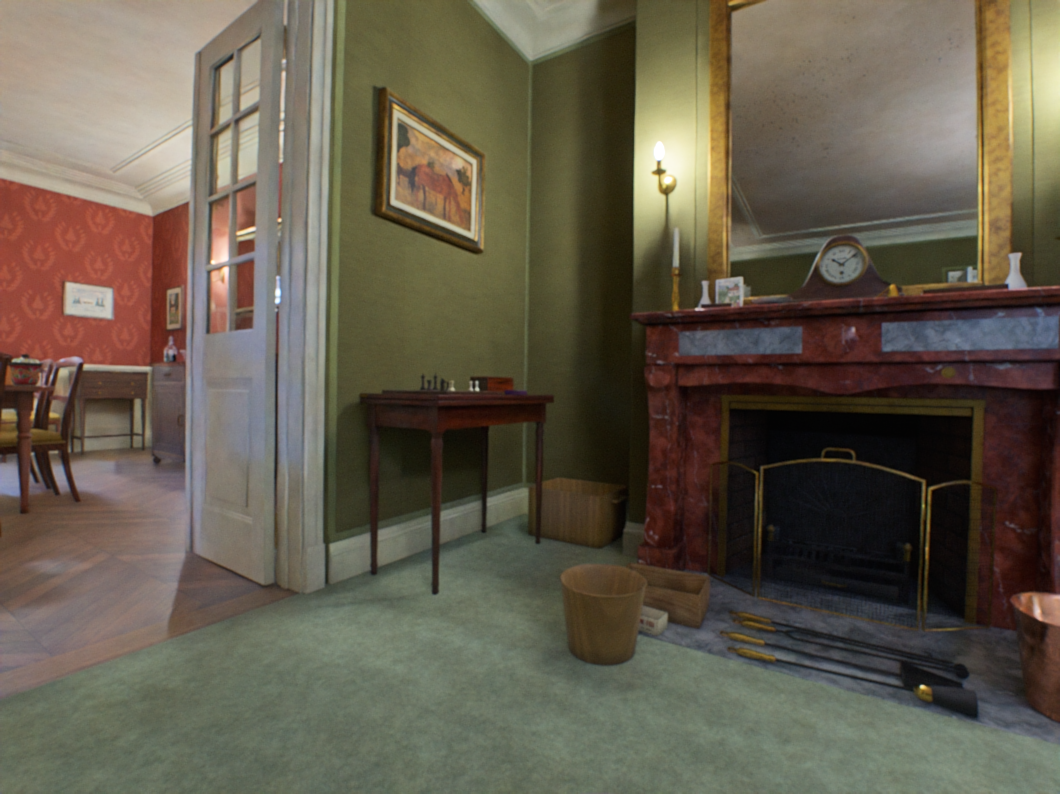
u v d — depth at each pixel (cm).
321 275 186.0
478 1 262.2
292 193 185.4
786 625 159.9
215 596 177.9
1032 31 158.1
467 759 101.6
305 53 181.9
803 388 190.4
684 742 107.5
